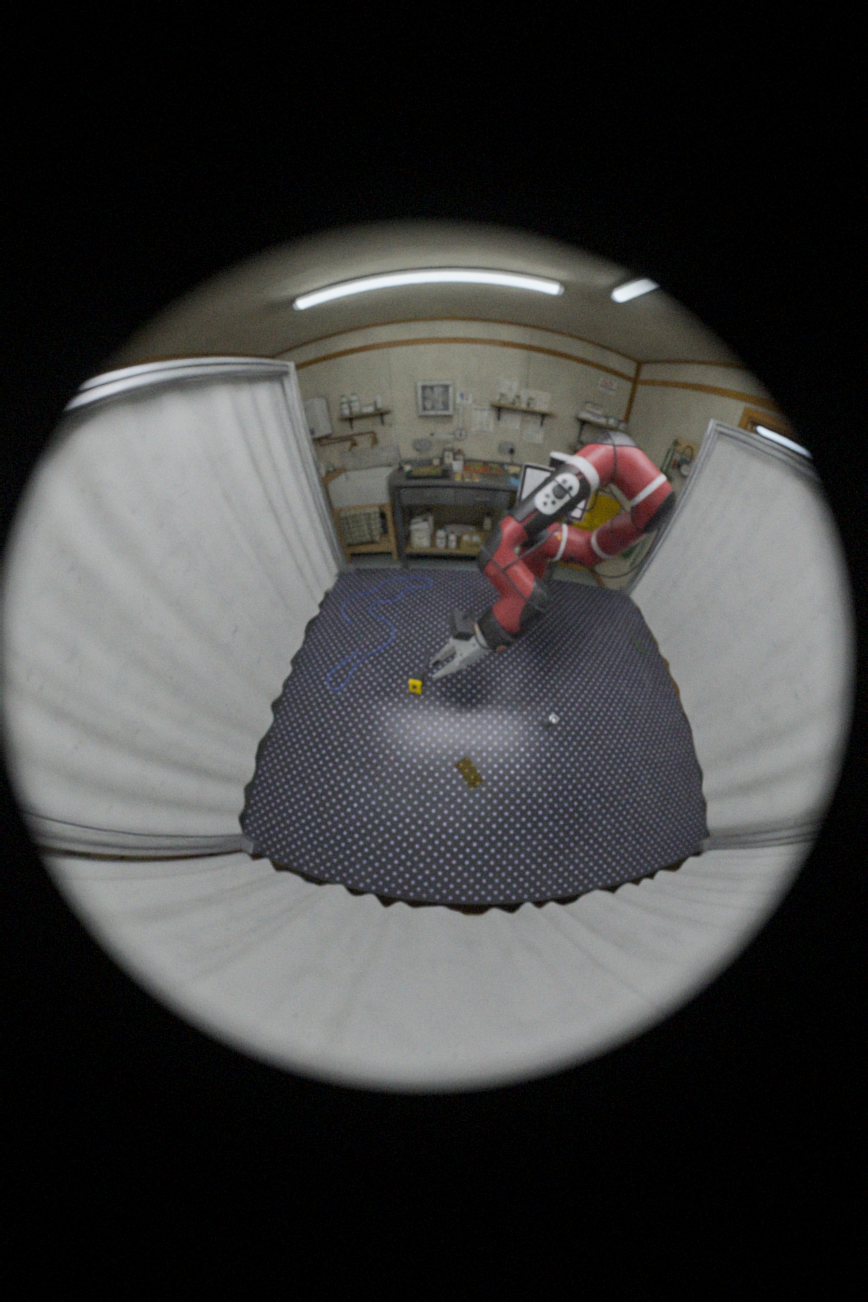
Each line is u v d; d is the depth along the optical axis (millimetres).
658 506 288
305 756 647
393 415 1525
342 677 806
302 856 476
